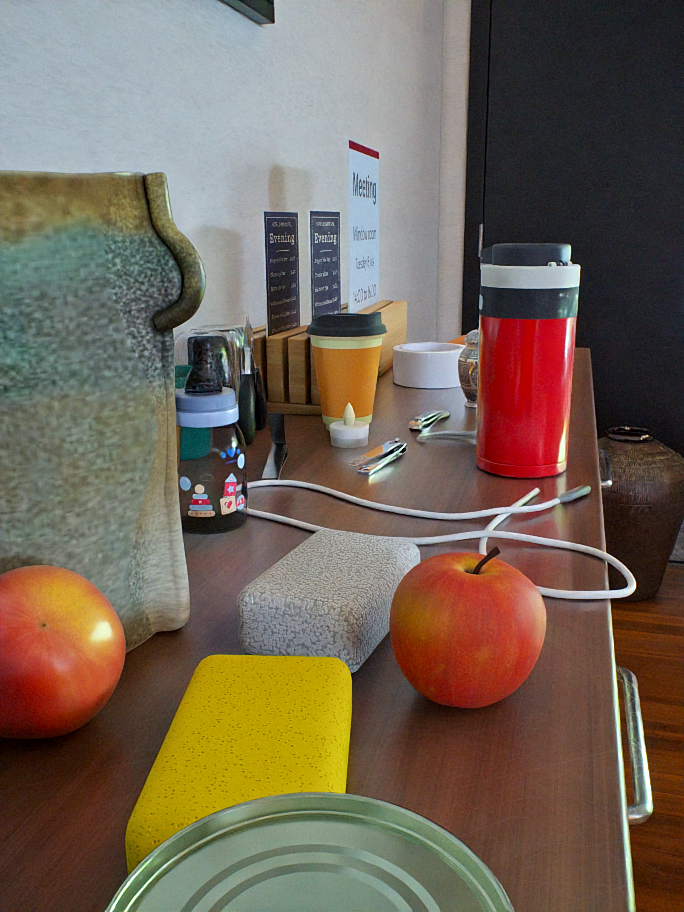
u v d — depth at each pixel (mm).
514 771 322
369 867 168
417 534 568
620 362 2671
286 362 929
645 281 2591
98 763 329
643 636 2318
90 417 368
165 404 399
